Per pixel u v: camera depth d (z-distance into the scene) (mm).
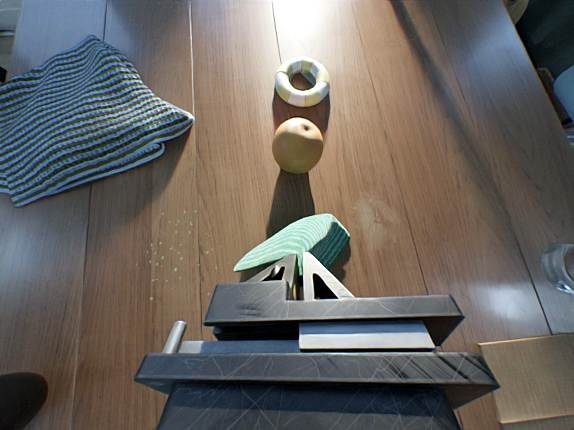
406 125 335
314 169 314
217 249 283
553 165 325
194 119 329
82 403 240
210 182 305
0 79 457
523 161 326
